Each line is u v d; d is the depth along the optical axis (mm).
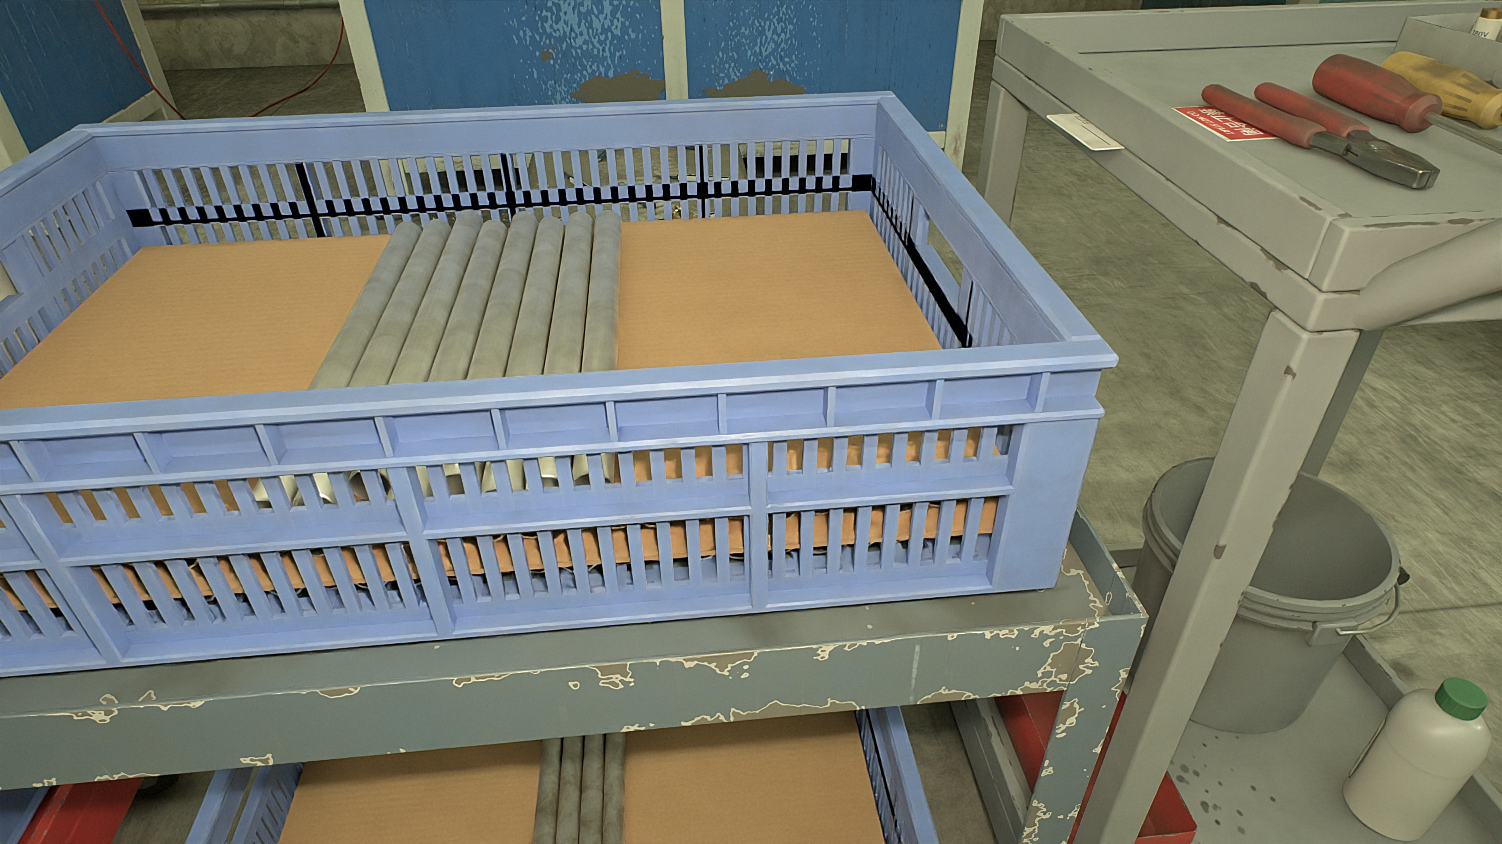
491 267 607
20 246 557
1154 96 626
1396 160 481
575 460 431
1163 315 1971
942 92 2499
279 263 652
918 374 361
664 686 411
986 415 380
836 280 619
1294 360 403
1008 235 465
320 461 359
